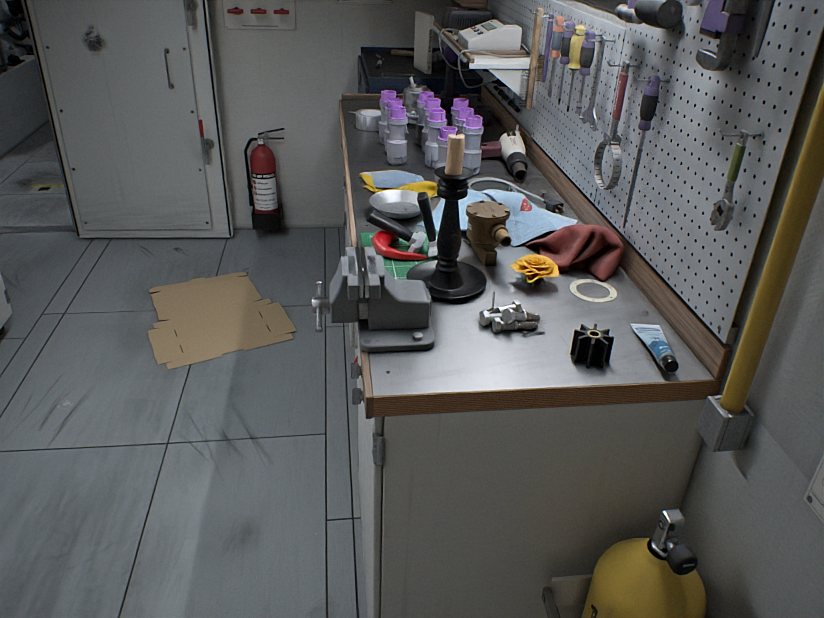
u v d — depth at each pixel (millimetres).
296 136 3435
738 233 1003
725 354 1055
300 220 3666
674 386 1075
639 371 1093
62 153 3232
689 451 1155
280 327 2787
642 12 1155
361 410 1569
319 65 3278
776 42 901
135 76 3074
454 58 2359
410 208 1636
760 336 926
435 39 3285
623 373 1086
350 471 2095
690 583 1042
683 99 1147
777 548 955
